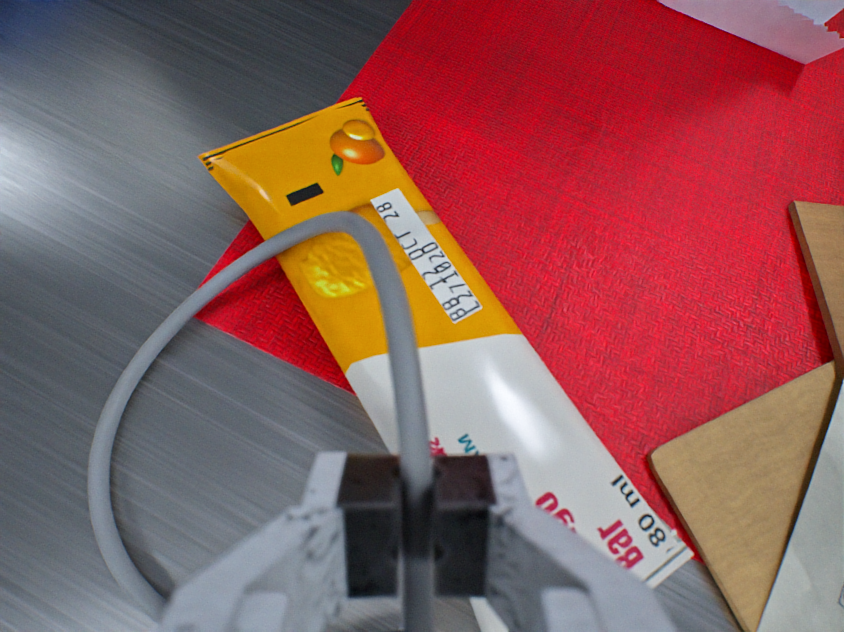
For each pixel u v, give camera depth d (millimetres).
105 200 202
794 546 172
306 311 191
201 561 158
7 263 188
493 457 93
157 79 228
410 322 96
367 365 160
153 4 245
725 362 202
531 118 241
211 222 203
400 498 100
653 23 276
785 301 216
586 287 208
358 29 253
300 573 73
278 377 182
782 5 255
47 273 188
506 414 157
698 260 220
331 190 182
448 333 165
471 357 163
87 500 161
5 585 150
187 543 159
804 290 220
